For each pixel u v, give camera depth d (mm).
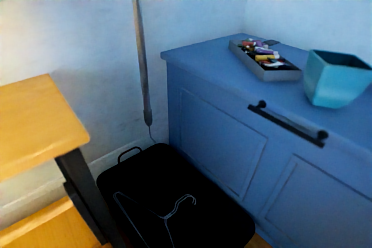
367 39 560
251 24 833
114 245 510
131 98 675
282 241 526
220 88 484
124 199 727
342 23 592
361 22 554
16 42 397
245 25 857
